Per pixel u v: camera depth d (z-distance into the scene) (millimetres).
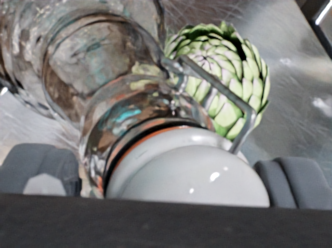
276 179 86
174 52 436
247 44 450
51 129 453
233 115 423
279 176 87
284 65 589
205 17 517
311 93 623
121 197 80
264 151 600
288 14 576
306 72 611
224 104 414
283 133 611
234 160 79
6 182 80
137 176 79
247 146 584
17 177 81
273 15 565
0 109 425
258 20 555
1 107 426
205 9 515
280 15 570
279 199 80
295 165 89
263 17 558
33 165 85
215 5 520
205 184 75
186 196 74
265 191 81
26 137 442
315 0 625
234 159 79
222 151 80
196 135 84
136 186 77
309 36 601
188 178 75
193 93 426
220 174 76
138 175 79
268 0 556
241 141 81
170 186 75
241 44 456
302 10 629
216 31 453
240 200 77
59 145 460
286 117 608
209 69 422
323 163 661
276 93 591
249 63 424
